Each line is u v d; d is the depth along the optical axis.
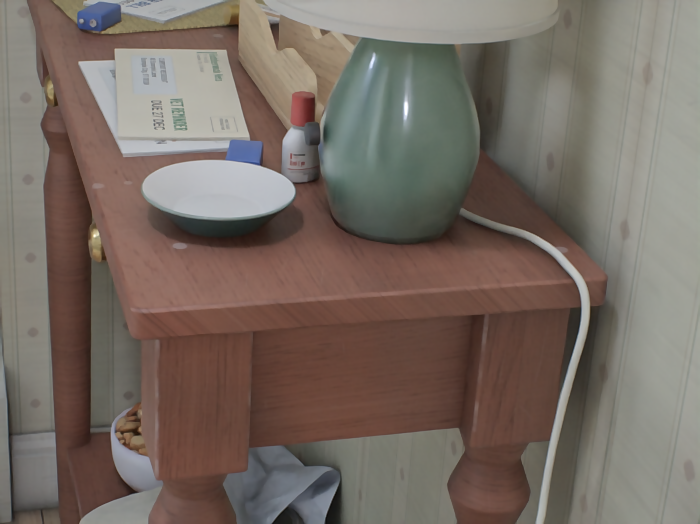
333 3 0.905
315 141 1.004
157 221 1.026
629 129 0.984
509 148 1.188
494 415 1.031
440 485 1.404
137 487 1.801
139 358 2.048
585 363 1.073
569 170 1.080
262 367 0.988
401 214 0.998
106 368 2.040
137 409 1.857
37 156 1.886
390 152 0.975
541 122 1.124
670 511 0.960
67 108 1.233
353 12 0.900
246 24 1.336
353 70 0.990
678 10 0.910
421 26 0.895
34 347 1.996
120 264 0.959
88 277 1.837
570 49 1.065
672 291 0.940
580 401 1.086
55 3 1.522
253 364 0.985
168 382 0.947
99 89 1.271
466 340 1.025
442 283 0.963
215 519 1.013
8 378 2.005
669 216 0.938
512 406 1.032
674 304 0.939
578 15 1.049
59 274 1.817
